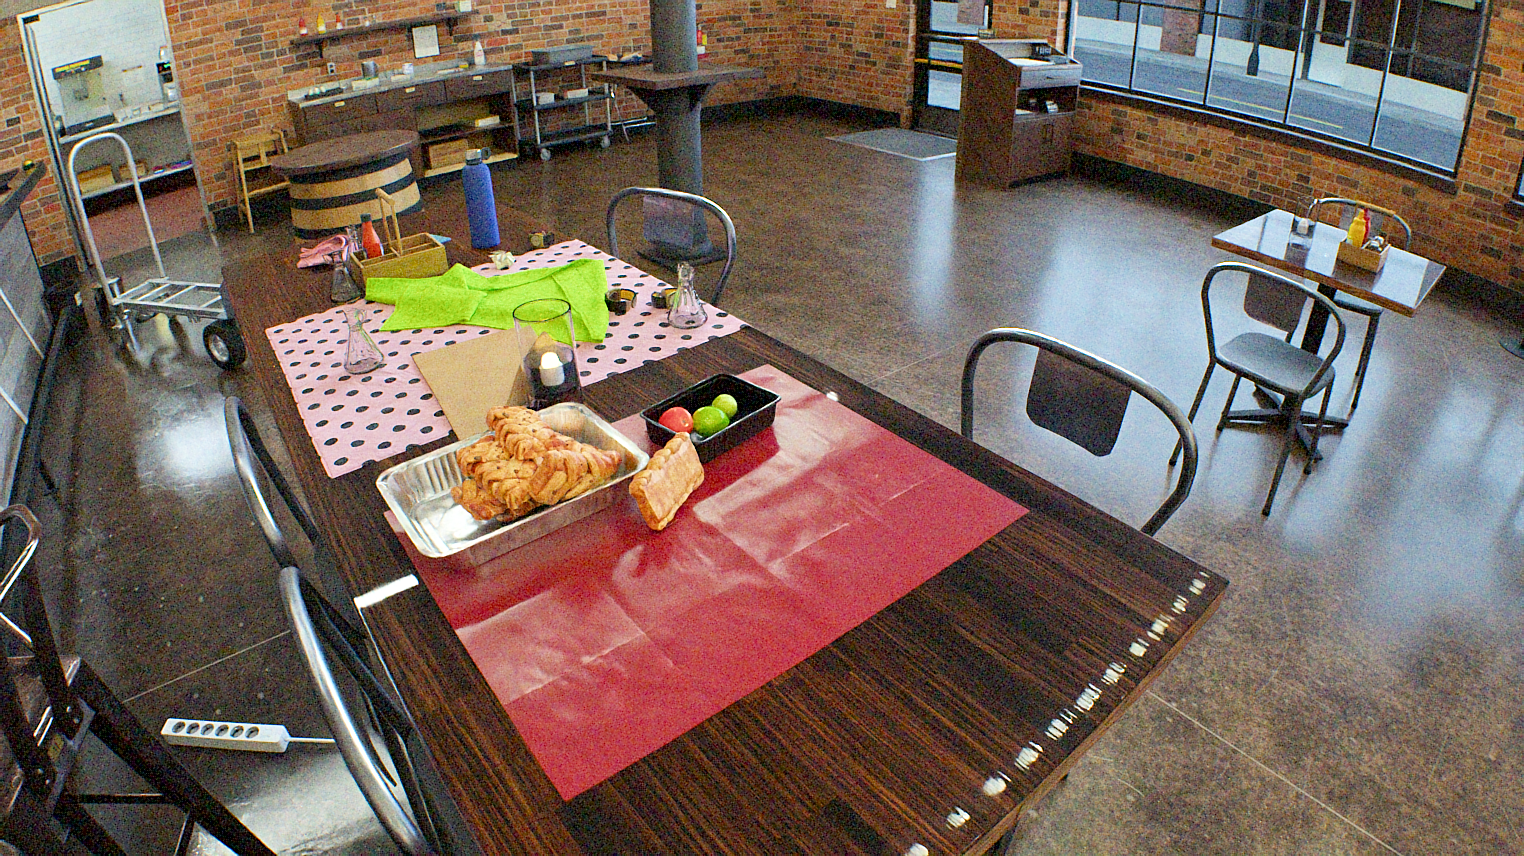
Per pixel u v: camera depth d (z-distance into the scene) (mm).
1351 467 2672
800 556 992
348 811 1600
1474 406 3059
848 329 3715
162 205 6854
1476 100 3862
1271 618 2048
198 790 1238
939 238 4859
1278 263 2442
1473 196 4105
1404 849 1377
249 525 2492
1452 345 3638
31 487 2336
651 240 2330
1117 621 876
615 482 1038
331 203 3288
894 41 7635
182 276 4831
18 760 797
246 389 3348
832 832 668
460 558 950
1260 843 1464
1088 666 821
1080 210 5474
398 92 5815
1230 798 1575
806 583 950
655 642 871
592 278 1792
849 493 1103
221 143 5564
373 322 1651
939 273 4337
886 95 7996
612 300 1627
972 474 1137
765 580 955
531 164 6878
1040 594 922
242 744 1704
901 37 7547
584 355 1480
